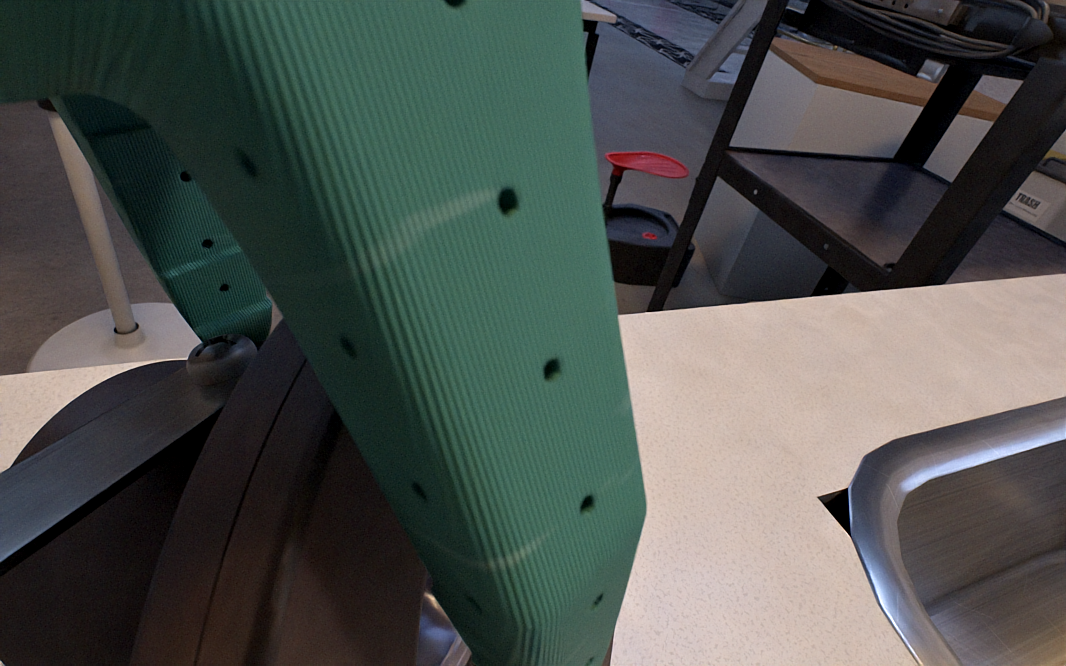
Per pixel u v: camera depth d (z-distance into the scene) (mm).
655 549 177
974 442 247
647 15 7301
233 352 79
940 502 254
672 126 3654
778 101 1874
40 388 180
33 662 78
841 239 997
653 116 3748
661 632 157
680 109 4017
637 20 6811
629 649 152
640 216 2157
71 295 1472
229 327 86
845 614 172
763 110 1974
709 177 1292
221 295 84
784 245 1972
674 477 201
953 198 817
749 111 2086
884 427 245
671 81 4644
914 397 267
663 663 151
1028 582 412
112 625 69
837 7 965
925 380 280
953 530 291
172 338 1365
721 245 2150
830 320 308
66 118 66
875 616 174
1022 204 2078
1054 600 404
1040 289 398
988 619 381
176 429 68
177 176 72
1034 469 281
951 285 375
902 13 872
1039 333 345
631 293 1993
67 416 88
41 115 2189
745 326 287
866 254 985
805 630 166
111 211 1790
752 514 195
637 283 2030
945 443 243
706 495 198
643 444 211
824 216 1089
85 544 72
